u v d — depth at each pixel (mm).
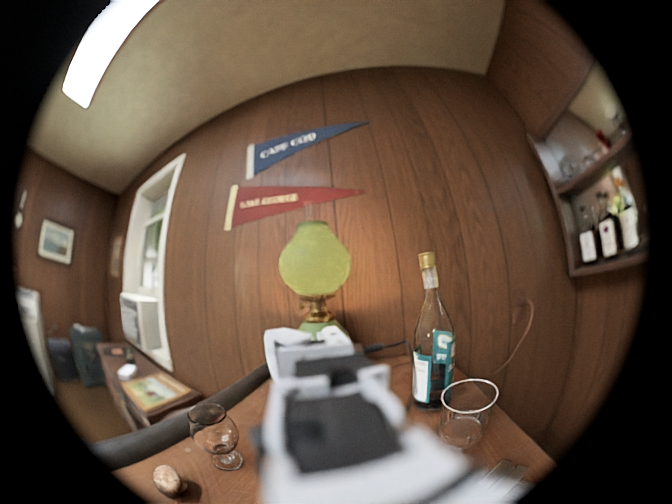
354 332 529
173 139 1056
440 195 564
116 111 486
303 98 817
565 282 338
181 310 690
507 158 524
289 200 673
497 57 430
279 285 612
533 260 422
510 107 560
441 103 647
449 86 665
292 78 858
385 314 523
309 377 57
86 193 820
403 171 611
